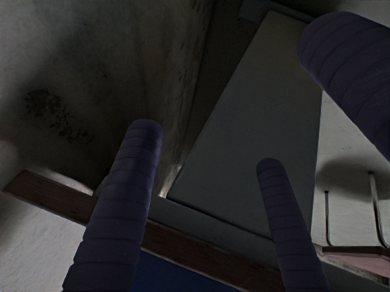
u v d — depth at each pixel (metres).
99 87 0.275
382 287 0.195
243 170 0.241
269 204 0.094
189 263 0.146
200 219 0.197
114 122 0.361
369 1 0.457
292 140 0.283
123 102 0.358
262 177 0.106
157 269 0.233
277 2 0.523
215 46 0.697
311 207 0.233
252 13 0.534
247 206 0.218
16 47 0.157
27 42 0.162
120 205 0.055
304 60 0.053
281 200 0.091
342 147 0.914
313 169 0.263
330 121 0.806
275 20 0.479
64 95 0.224
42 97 0.199
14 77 0.166
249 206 0.219
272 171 0.104
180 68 0.576
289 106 0.321
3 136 0.180
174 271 0.236
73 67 0.217
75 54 0.212
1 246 0.241
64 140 0.259
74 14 0.190
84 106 0.264
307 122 0.309
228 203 0.216
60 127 0.241
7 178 0.205
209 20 0.620
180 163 1.881
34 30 0.163
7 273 0.274
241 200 0.220
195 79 0.838
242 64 0.357
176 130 0.983
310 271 0.071
